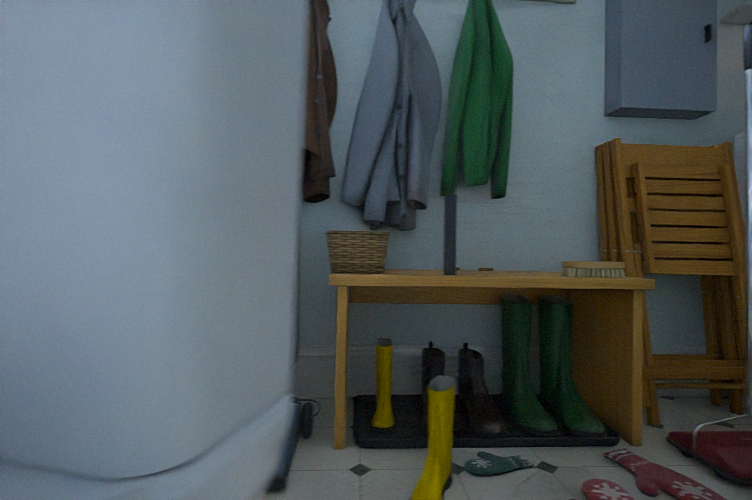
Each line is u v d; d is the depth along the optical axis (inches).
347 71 56.75
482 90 51.59
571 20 58.78
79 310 7.48
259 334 10.18
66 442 7.45
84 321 7.44
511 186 57.87
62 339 7.55
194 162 7.88
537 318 57.79
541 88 58.36
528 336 49.66
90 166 7.53
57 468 7.48
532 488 34.41
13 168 8.01
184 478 7.74
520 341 49.24
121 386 7.30
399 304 56.67
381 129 49.54
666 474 35.36
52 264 7.67
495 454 40.14
